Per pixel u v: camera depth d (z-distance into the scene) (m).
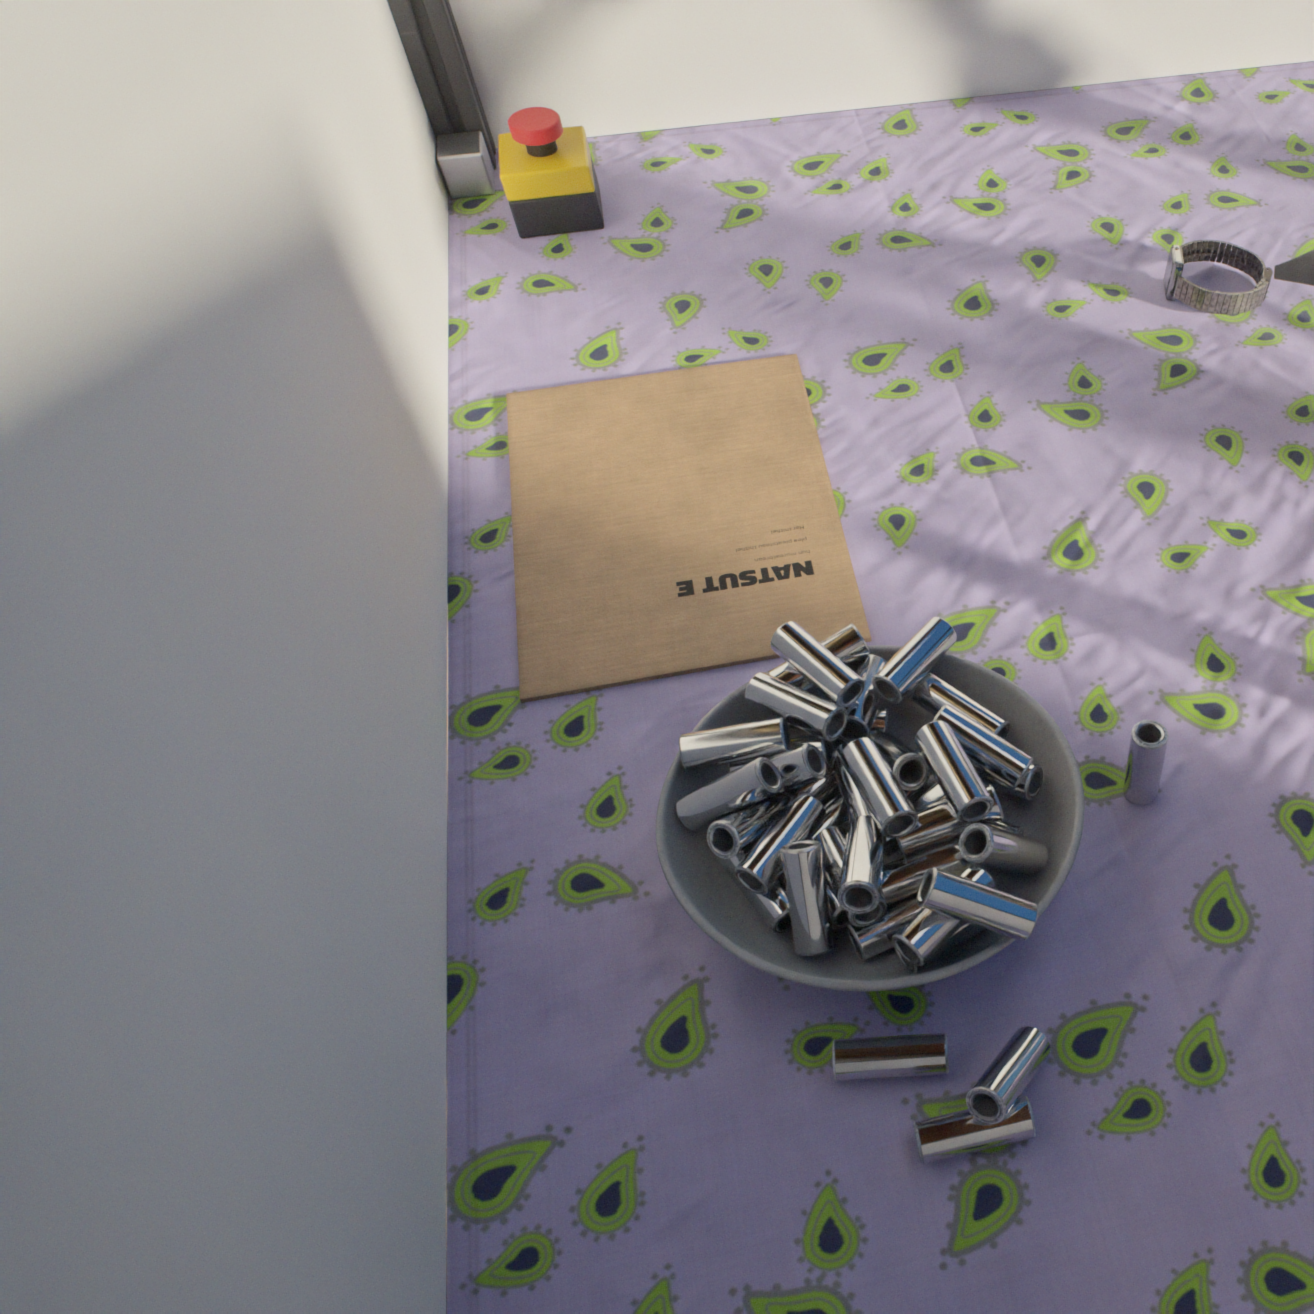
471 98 1.056
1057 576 0.829
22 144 0.395
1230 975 0.660
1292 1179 0.598
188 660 0.436
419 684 0.705
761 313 0.991
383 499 0.708
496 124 1.114
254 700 0.483
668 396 0.924
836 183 1.106
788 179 1.108
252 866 0.453
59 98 0.424
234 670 0.471
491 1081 0.618
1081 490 0.878
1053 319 0.995
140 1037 0.361
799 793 0.660
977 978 0.656
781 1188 0.590
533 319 0.981
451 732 0.743
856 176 1.113
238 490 0.508
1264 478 0.890
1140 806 0.722
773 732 0.663
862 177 1.112
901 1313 0.559
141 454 0.432
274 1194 0.421
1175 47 1.211
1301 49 1.244
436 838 0.679
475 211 1.068
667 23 1.085
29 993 0.316
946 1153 0.588
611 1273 0.566
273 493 0.545
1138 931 0.674
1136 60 1.212
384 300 0.797
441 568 0.805
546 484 0.865
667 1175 0.593
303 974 0.478
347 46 0.833
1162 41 1.203
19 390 0.365
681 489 0.865
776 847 0.637
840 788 0.665
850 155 1.134
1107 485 0.882
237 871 0.441
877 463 0.890
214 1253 0.377
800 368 0.946
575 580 0.813
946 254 1.045
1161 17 1.185
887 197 1.094
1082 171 1.126
